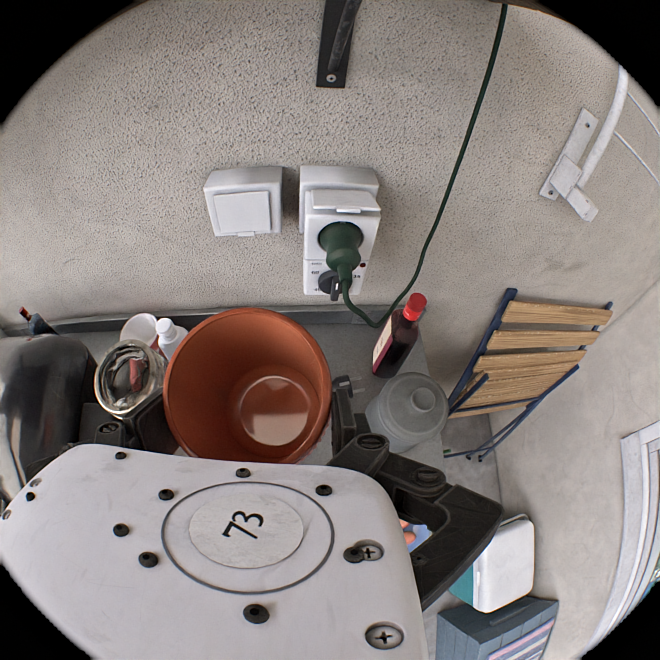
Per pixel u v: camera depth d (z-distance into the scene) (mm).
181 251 333
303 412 200
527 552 730
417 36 123
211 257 352
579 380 764
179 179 239
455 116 198
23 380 194
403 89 177
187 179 242
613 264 376
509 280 436
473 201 295
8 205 150
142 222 277
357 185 242
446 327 572
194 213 284
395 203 302
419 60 147
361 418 121
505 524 875
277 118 200
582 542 562
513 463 1100
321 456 397
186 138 199
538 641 381
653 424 418
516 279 433
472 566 790
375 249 369
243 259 364
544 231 328
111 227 268
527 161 231
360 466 79
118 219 261
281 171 245
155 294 401
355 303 478
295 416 198
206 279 389
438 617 804
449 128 211
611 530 449
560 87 128
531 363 595
